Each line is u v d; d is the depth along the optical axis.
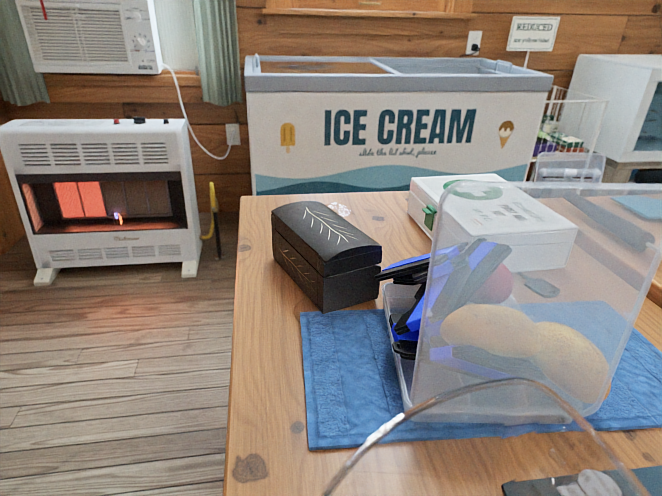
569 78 2.603
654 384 0.421
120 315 1.788
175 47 2.264
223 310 1.832
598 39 2.521
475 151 1.975
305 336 0.466
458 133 1.923
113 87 2.262
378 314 0.503
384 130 1.869
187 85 2.276
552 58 2.534
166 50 2.268
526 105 1.908
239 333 0.475
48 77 2.171
